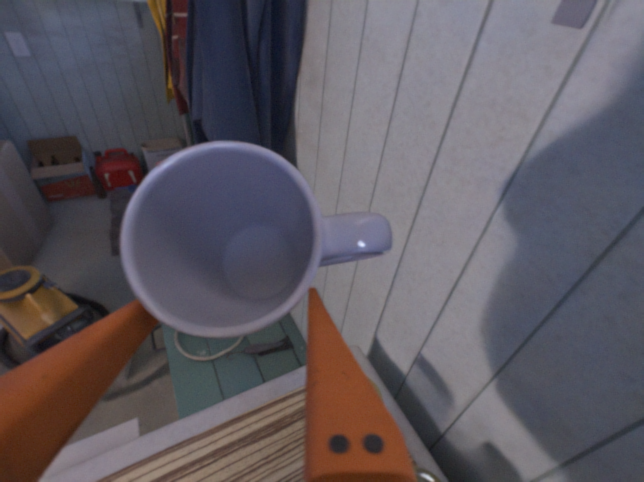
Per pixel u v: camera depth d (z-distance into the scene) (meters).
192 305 0.162
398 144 0.445
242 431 0.475
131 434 0.477
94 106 2.163
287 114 0.719
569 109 0.261
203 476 0.431
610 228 0.256
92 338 0.113
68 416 0.098
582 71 0.248
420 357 0.517
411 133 0.419
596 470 0.313
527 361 0.349
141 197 0.139
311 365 0.099
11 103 1.973
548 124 0.277
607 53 0.233
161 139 2.448
